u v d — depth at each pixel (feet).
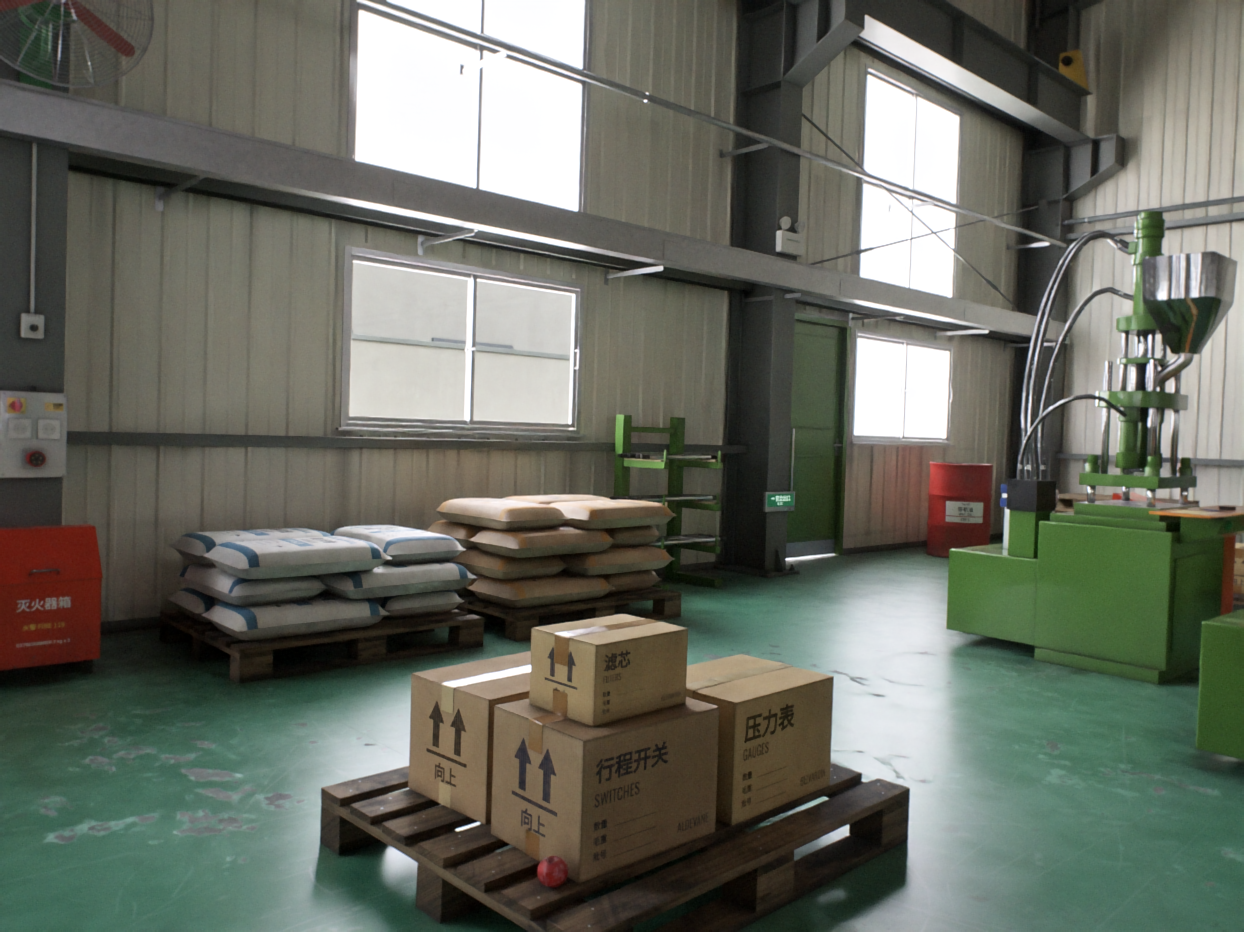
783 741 8.112
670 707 7.450
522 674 8.300
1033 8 36.426
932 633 18.033
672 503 23.570
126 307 15.902
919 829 8.917
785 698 8.105
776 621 18.718
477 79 20.253
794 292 25.129
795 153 24.741
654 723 7.038
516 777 7.143
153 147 14.158
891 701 13.252
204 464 16.797
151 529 16.299
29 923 6.781
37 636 12.899
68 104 13.400
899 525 31.931
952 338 33.745
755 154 25.610
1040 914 7.376
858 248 29.626
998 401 36.075
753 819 7.862
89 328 15.538
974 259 34.451
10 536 12.935
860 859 8.105
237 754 10.333
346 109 18.279
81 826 8.403
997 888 7.784
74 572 13.200
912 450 32.285
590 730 6.811
